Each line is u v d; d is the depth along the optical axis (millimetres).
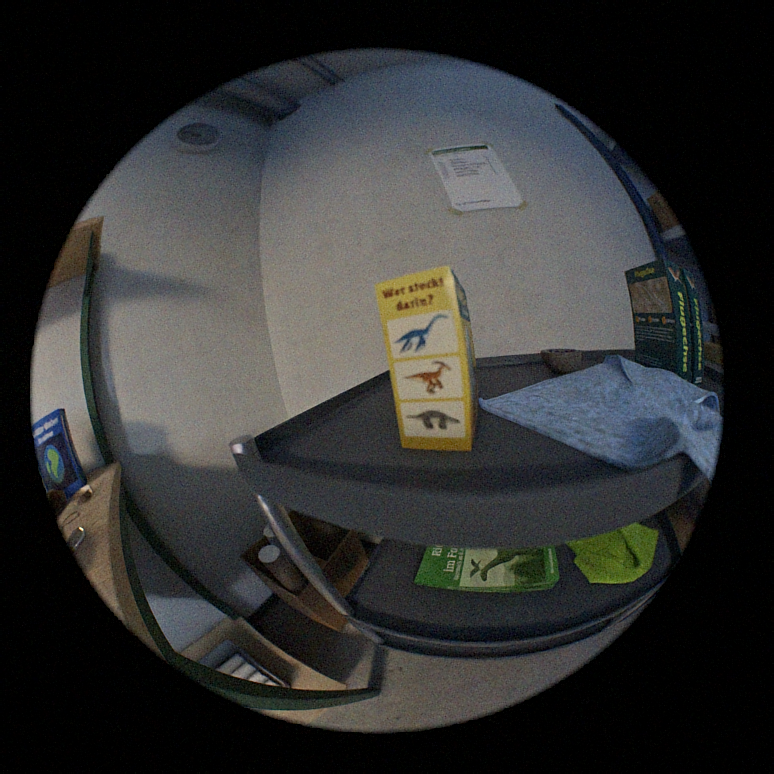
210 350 569
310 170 522
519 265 405
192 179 298
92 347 176
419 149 368
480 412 212
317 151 477
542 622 114
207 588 346
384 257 544
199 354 532
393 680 199
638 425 80
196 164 264
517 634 117
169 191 240
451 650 242
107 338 225
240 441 159
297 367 784
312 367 753
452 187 392
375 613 242
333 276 624
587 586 122
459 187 385
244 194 564
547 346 433
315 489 111
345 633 444
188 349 494
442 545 86
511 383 291
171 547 311
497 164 300
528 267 396
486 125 222
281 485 128
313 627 464
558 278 367
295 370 792
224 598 380
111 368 248
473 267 459
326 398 763
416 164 398
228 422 623
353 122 370
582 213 247
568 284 358
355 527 108
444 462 140
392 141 380
